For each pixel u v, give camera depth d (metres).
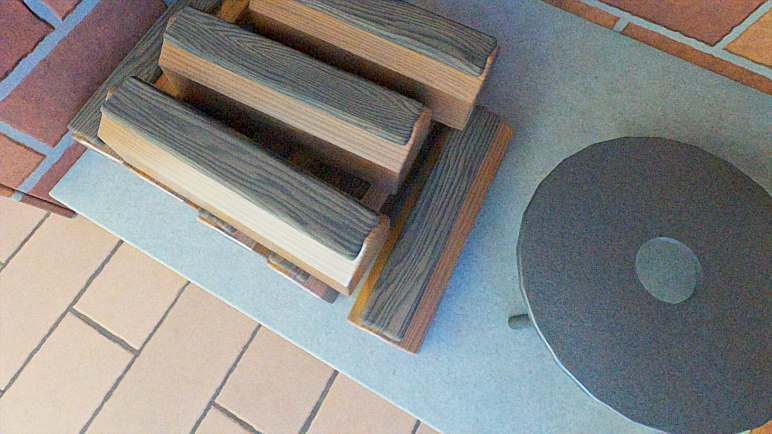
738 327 0.323
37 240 0.497
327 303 0.416
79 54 0.413
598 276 0.335
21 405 0.439
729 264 0.339
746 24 0.443
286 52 0.352
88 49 0.419
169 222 0.443
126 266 0.487
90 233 0.500
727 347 0.318
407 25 0.361
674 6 0.465
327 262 0.312
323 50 0.397
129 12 0.440
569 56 0.514
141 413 0.437
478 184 0.403
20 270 0.485
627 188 0.360
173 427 0.433
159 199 0.451
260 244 0.398
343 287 0.321
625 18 0.507
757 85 0.497
